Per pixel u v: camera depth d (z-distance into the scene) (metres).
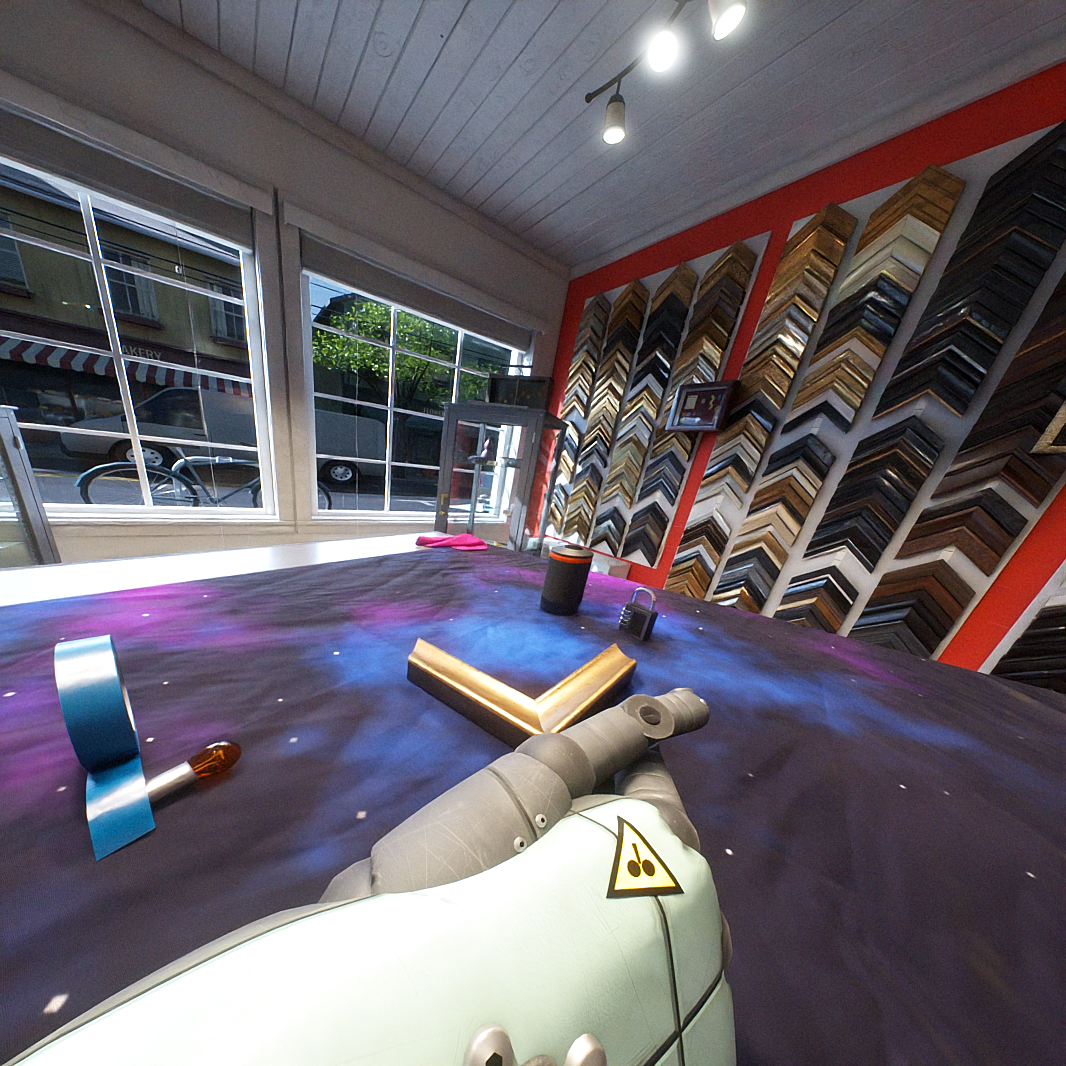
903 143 1.181
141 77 1.183
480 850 0.064
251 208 1.477
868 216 1.250
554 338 2.429
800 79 1.115
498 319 2.185
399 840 0.067
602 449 2.210
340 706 0.295
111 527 1.546
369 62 1.215
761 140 1.321
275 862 0.181
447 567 0.712
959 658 1.192
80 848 0.177
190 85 1.242
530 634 0.465
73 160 1.184
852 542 1.343
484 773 0.083
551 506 2.589
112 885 0.164
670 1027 0.056
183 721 0.261
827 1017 0.149
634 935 0.058
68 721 0.184
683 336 1.782
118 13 1.110
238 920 0.157
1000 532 1.076
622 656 0.403
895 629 1.281
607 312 2.090
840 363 1.326
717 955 0.067
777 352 1.476
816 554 1.438
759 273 1.523
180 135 1.270
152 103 1.214
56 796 0.199
